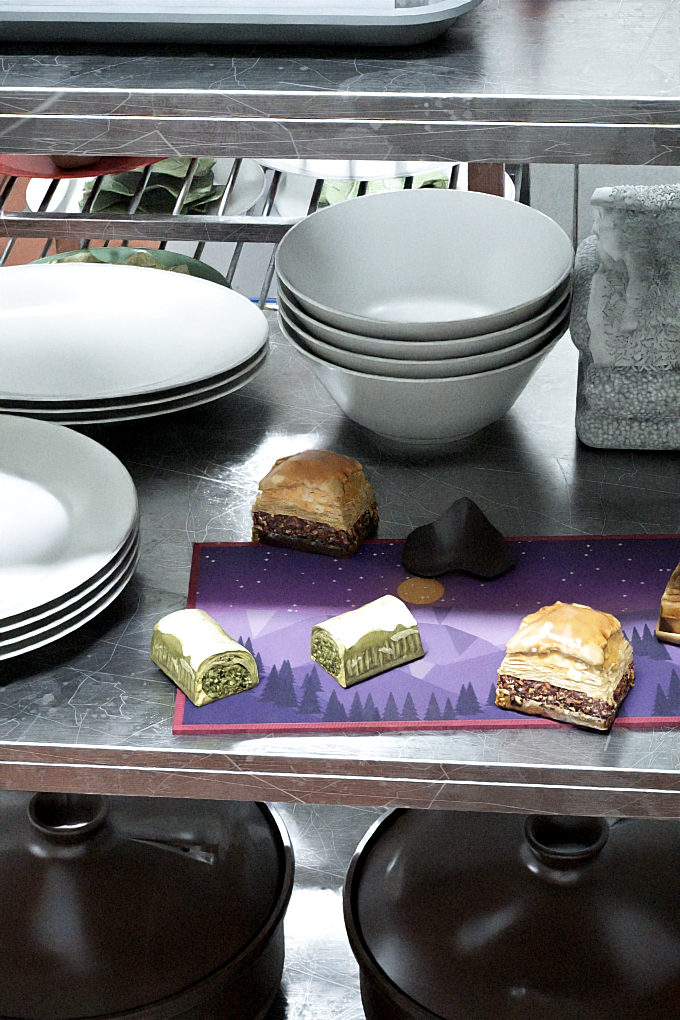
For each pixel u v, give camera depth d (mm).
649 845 1470
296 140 993
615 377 1349
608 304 1329
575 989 1381
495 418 1395
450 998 1394
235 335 1453
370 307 1445
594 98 970
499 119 978
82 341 1473
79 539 1269
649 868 1452
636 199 1404
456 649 1230
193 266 2001
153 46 1026
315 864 1644
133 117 995
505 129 980
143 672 1226
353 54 1013
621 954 1398
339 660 1201
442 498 1355
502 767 1157
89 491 1301
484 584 1278
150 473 1387
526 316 1343
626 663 1184
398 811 1544
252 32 1010
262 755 1169
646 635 1236
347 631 1202
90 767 1184
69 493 1308
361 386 1351
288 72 998
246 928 1453
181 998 1407
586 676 1161
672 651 1224
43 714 1199
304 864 1645
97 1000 1403
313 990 1543
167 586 1290
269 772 1175
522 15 1044
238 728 1181
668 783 1152
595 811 1166
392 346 1323
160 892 1452
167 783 1184
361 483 1314
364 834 1669
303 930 1590
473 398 1355
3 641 1201
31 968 1411
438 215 1451
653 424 1374
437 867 1465
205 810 1519
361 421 1394
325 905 1610
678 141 975
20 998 1405
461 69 996
